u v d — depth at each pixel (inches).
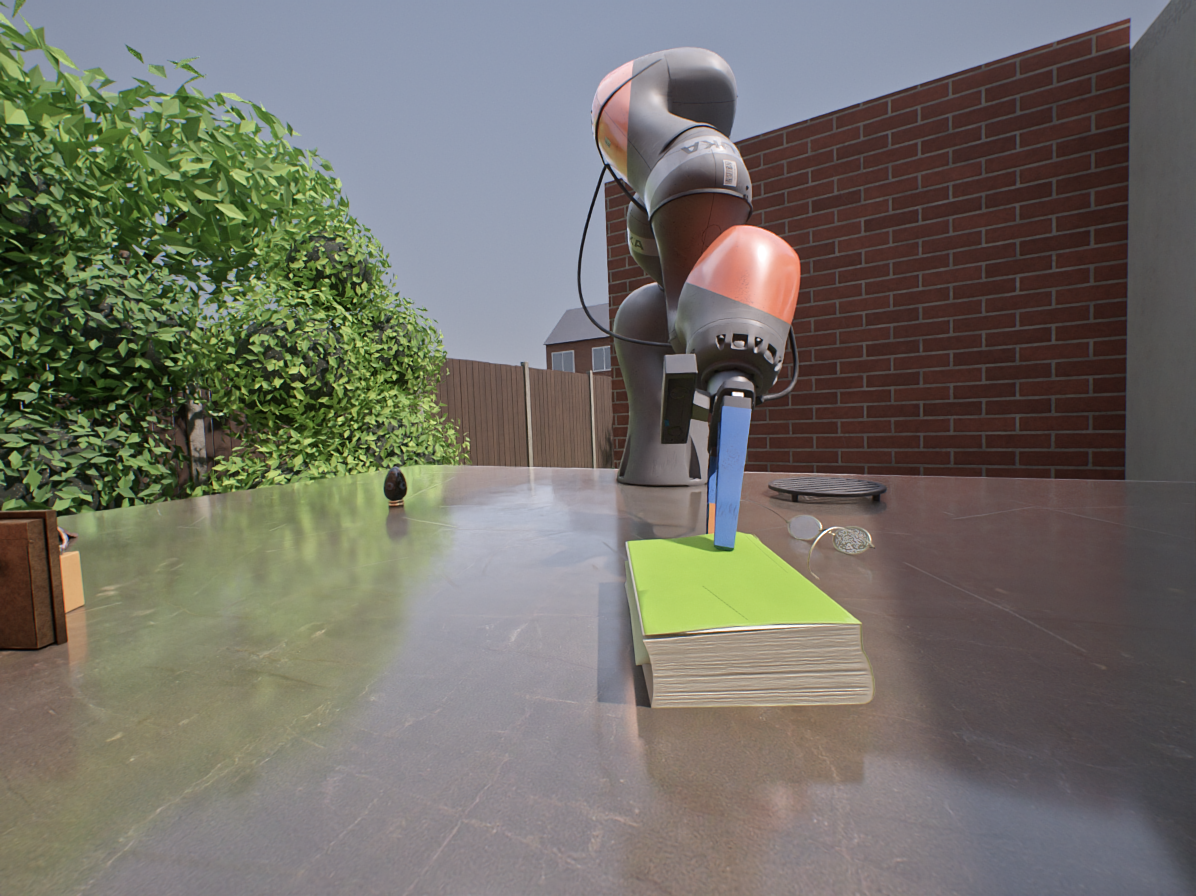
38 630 13.25
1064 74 74.54
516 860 6.40
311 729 9.35
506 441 234.11
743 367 18.60
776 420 98.54
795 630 9.42
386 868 6.36
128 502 79.91
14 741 9.35
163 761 8.61
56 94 87.18
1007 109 78.07
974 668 10.52
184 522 31.15
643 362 39.45
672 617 10.17
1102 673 10.14
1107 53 72.11
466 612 14.72
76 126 92.12
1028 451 79.29
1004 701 9.34
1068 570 16.18
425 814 7.21
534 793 7.53
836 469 93.58
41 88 90.85
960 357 83.00
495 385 227.25
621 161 26.85
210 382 83.22
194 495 83.79
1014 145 77.91
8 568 13.20
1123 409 73.50
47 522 13.40
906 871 6.03
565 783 7.71
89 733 9.50
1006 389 80.21
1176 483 30.64
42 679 11.70
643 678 10.66
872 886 5.86
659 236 24.73
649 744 8.53
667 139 24.00
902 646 11.60
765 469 100.19
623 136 25.99
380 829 6.98
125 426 92.33
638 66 26.56
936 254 83.80
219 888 6.18
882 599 14.42
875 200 87.78
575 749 8.48
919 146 84.09
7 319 70.65
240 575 19.37
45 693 11.05
